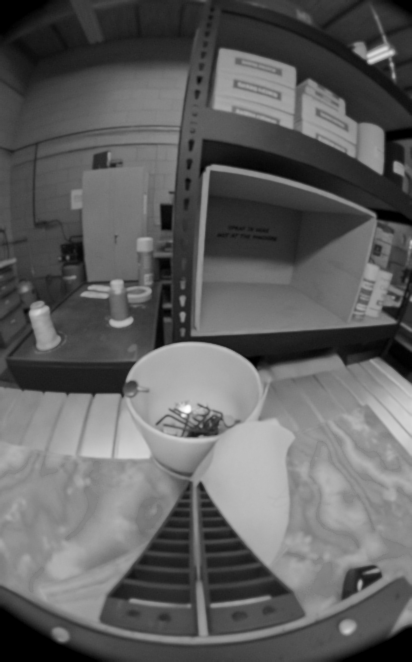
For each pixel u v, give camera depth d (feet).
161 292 2.714
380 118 1.359
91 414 0.966
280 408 1.171
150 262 2.579
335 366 2.753
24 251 7.075
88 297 2.268
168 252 7.020
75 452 0.732
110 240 6.952
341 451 0.864
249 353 1.717
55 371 1.181
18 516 0.316
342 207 1.524
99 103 4.883
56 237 7.384
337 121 1.084
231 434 0.516
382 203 1.891
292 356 3.066
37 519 0.358
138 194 6.439
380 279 2.042
